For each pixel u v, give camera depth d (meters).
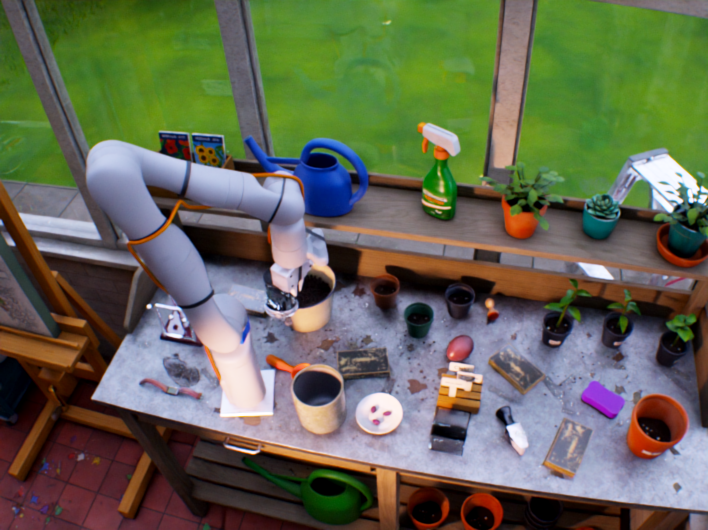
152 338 1.612
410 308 1.575
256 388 1.411
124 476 2.266
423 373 1.505
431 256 1.628
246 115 1.516
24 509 2.157
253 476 2.039
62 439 2.381
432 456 1.349
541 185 1.307
